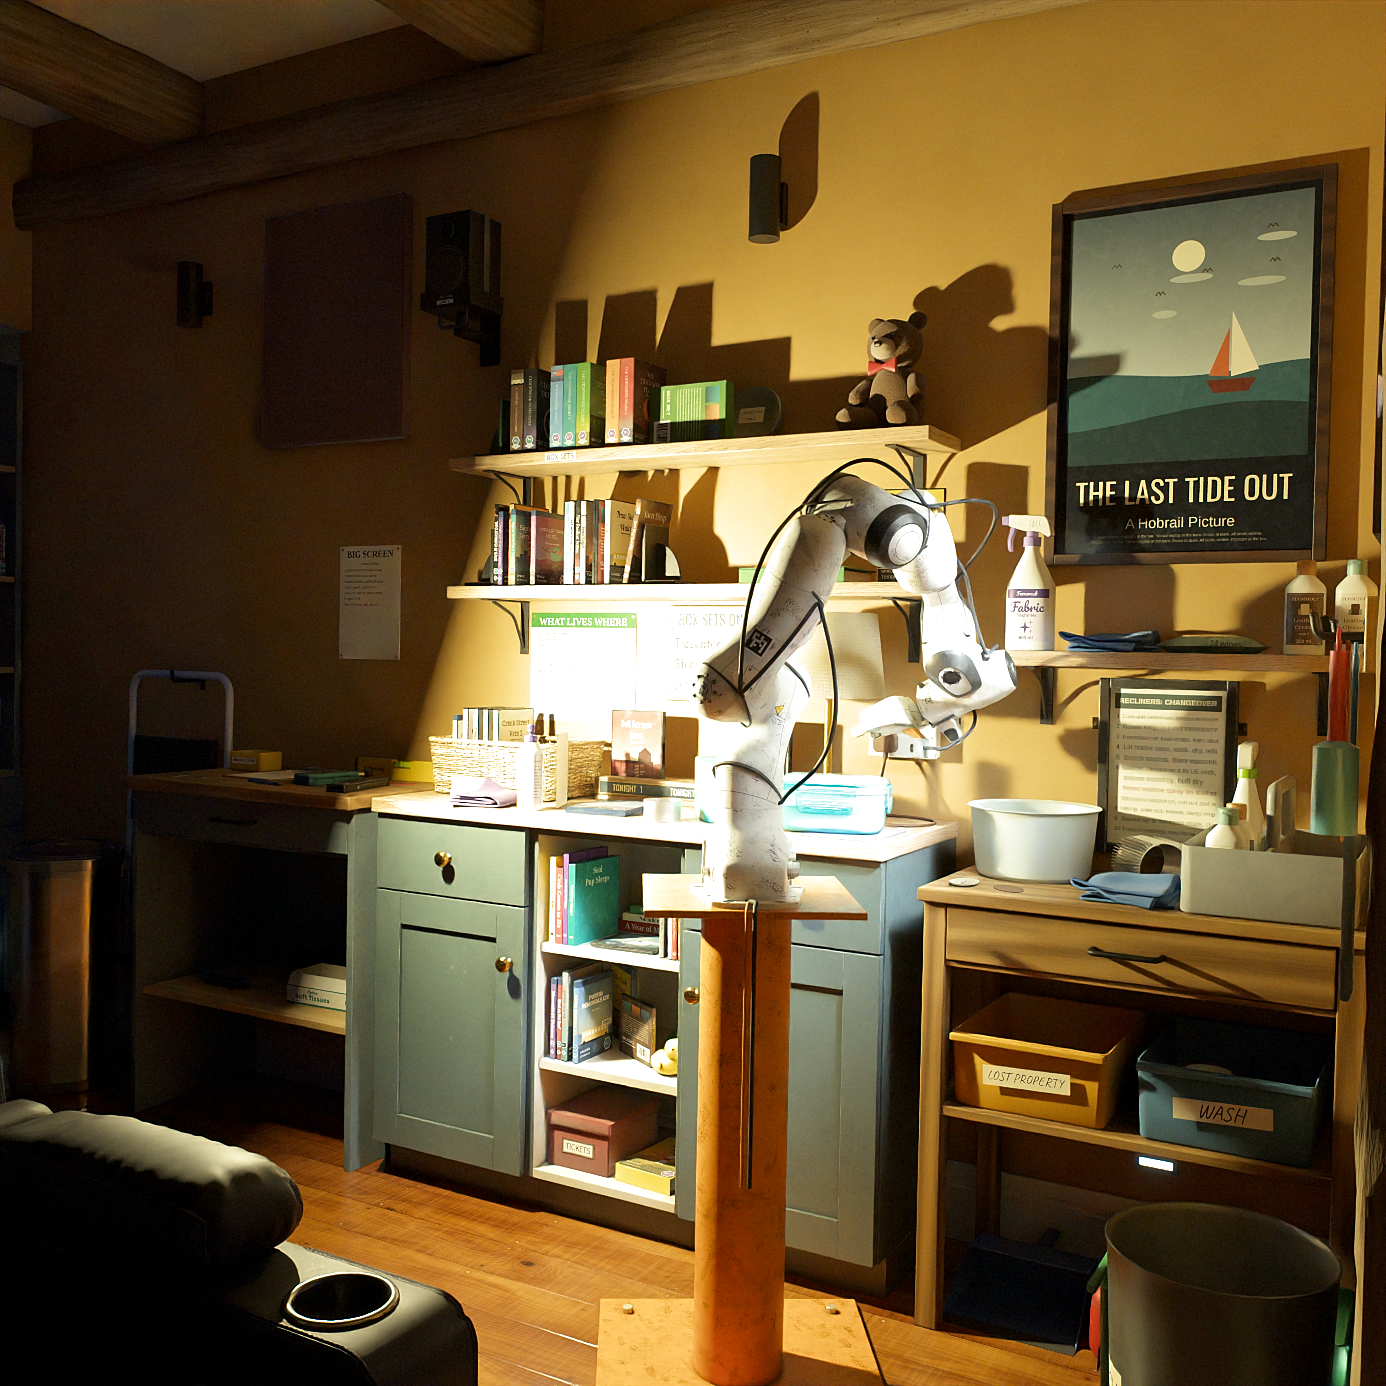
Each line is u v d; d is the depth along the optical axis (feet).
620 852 10.205
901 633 9.307
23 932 11.513
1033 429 8.841
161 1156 4.722
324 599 11.972
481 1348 7.554
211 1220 4.463
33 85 11.417
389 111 11.244
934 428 8.621
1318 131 7.986
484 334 10.893
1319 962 6.816
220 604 12.625
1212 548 8.273
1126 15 8.521
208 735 12.724
